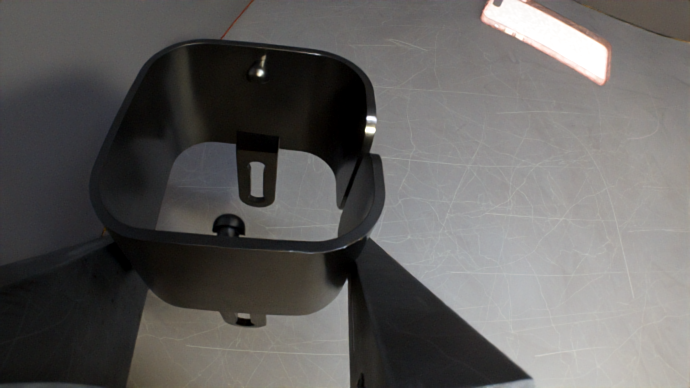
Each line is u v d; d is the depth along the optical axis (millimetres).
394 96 313
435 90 316
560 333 231
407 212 270
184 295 98
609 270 248
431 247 260
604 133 301
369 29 347
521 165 286
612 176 282
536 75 327
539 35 350
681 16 344
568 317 235
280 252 75
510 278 249
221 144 294
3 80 150
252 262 79
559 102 314
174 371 221
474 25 353
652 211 268
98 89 215
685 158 291
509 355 227
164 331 233
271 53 115
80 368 73
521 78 324
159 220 268
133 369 219
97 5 185
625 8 361
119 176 87
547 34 352
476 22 356
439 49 337
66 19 169
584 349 224
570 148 293
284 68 120
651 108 317
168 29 264
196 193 277
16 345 56
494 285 248
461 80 321
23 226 181
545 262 253
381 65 327
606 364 218
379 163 94
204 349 229
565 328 232
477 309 241
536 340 230
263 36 345
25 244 185
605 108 314
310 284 92
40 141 179
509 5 370
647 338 224
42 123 177
